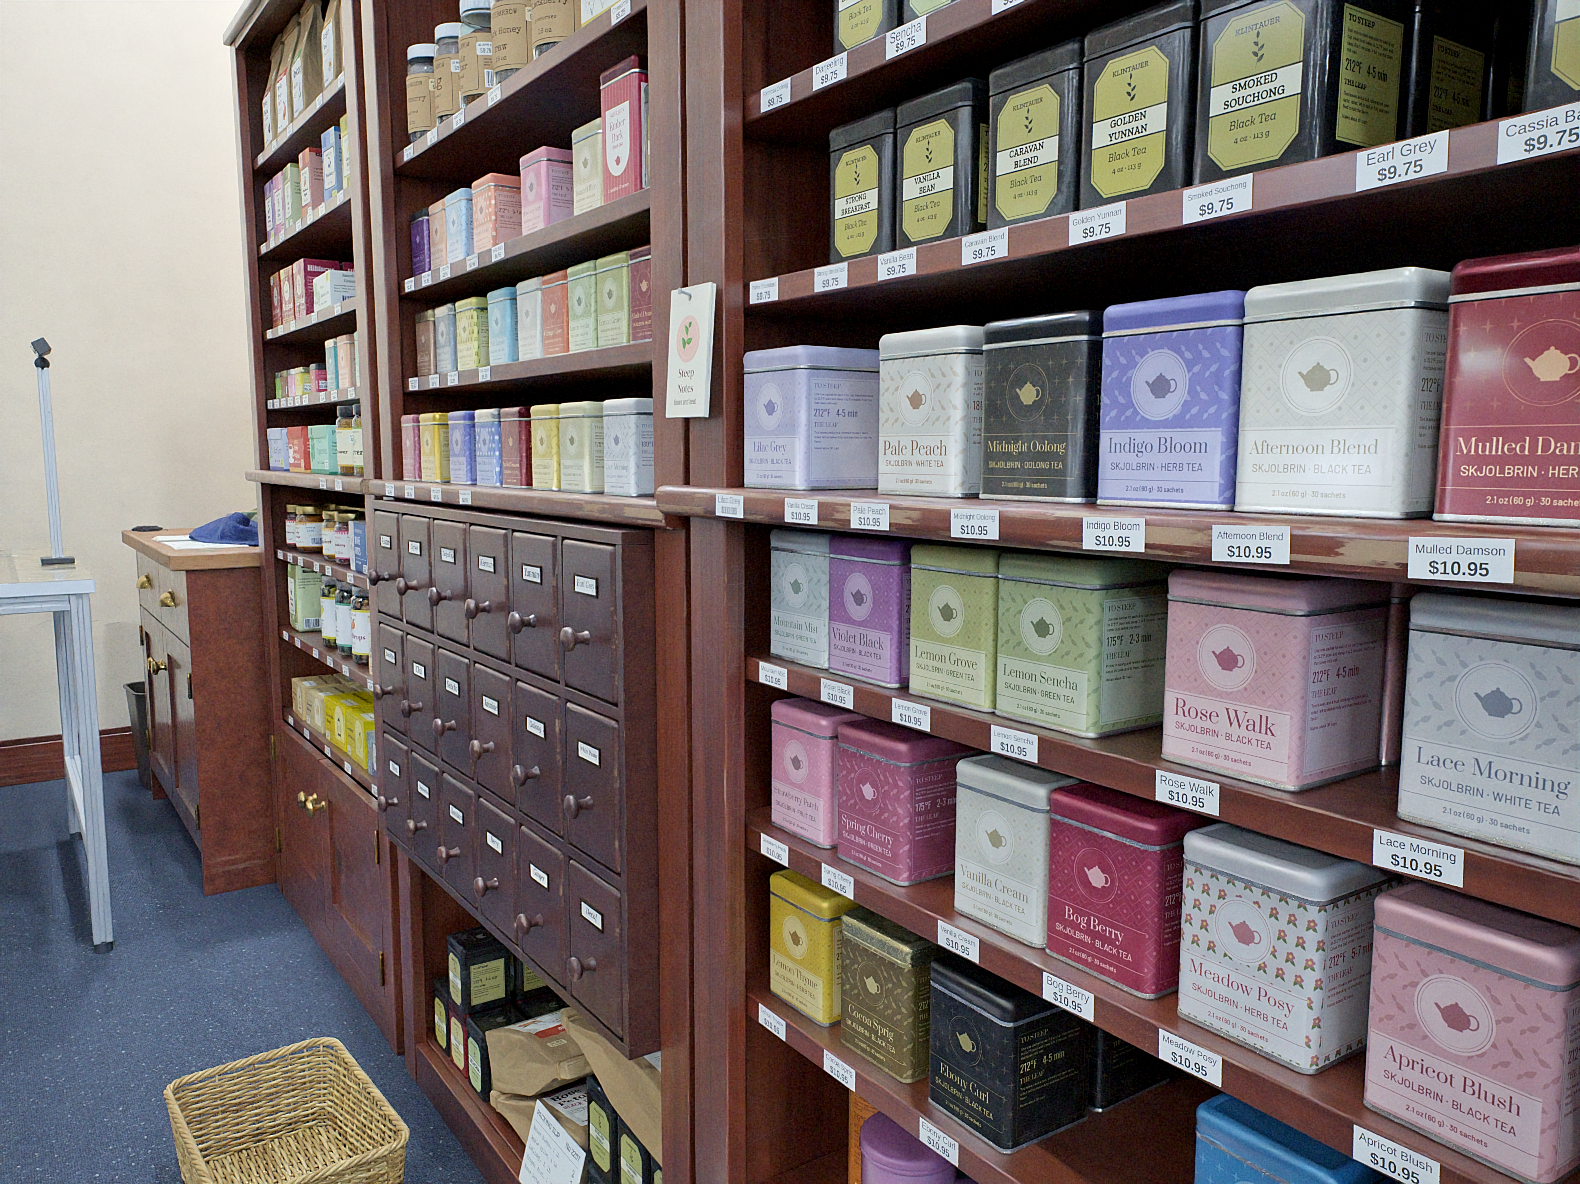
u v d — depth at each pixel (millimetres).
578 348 1254
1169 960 670
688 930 1070
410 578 1568
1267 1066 595
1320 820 552
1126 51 627
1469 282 466
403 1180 1493
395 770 1688
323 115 2026
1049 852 718
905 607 823
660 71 1002
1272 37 558
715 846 976
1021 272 735
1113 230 625
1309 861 593
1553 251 442
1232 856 610
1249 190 559
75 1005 2098
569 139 1510
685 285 1001
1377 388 498
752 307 917
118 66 3437
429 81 1605
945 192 749
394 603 1637
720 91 891
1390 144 505
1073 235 648
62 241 3404
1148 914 660
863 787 863
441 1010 1797
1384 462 497
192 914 2503
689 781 1054
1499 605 495
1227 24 577
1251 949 606
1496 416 461
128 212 3486
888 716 811
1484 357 463
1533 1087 496
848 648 864
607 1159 1323
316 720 2387
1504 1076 505
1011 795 740
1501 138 468
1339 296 508
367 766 2096
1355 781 598
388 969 1922
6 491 3390
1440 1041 527
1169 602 629
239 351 3687
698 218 929
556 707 1197
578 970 1142
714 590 949
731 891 970
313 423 2578
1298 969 585
